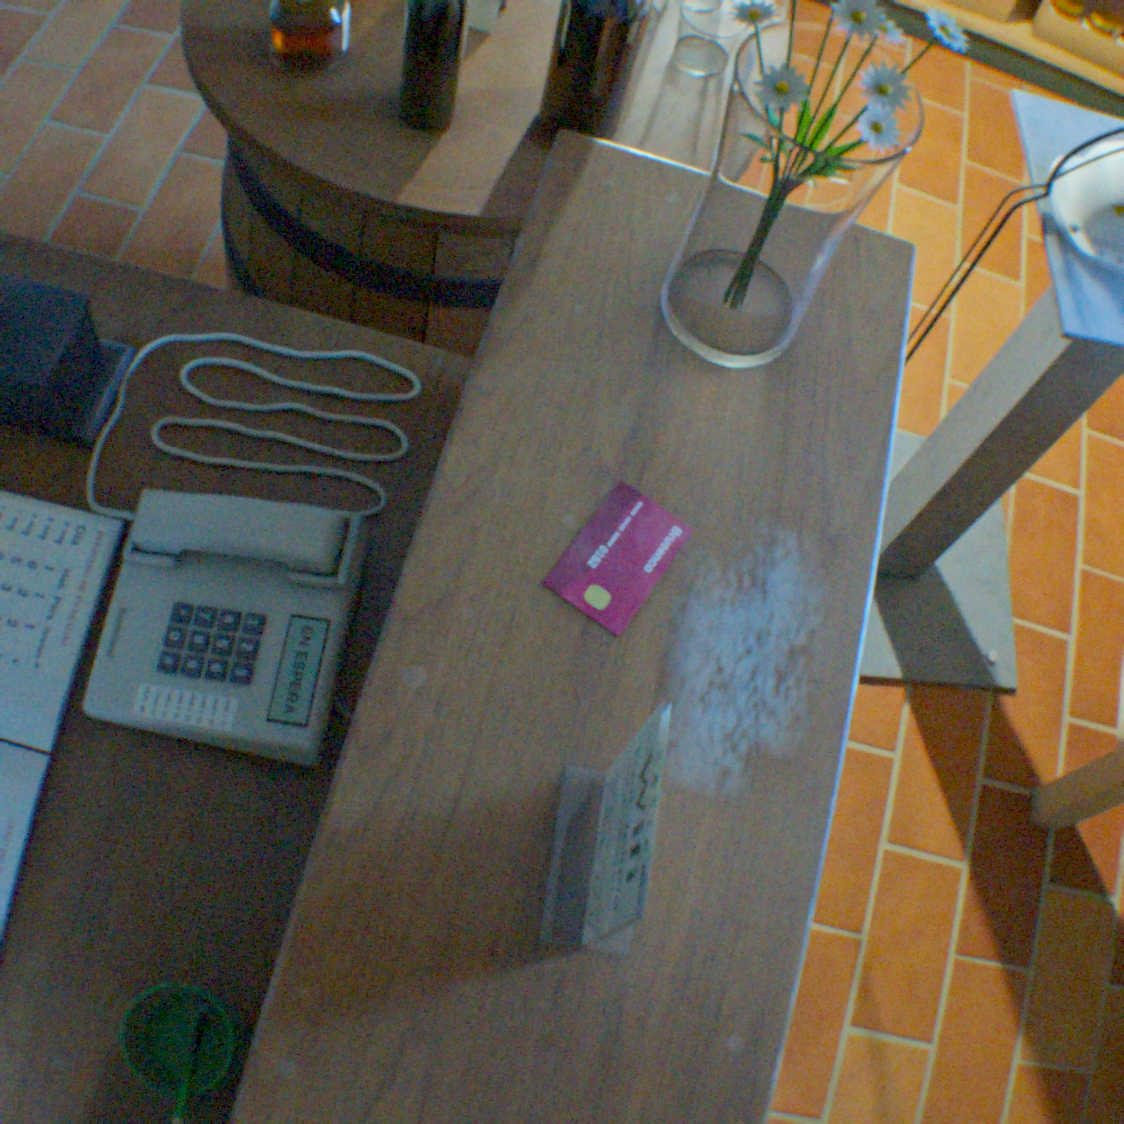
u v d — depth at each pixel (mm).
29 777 915
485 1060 611
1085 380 1409
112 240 2027
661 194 861
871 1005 1697
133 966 880
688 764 695
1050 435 1535
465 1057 610
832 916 1746
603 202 850
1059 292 1145
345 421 1094
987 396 1561
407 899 641
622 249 835
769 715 714
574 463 762
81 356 1008
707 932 657
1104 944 1782
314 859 642
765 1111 620
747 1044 634
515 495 747
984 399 1570
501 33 1110
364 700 682
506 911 646
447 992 623
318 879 637
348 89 1054
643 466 768
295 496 1061
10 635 955
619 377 792
